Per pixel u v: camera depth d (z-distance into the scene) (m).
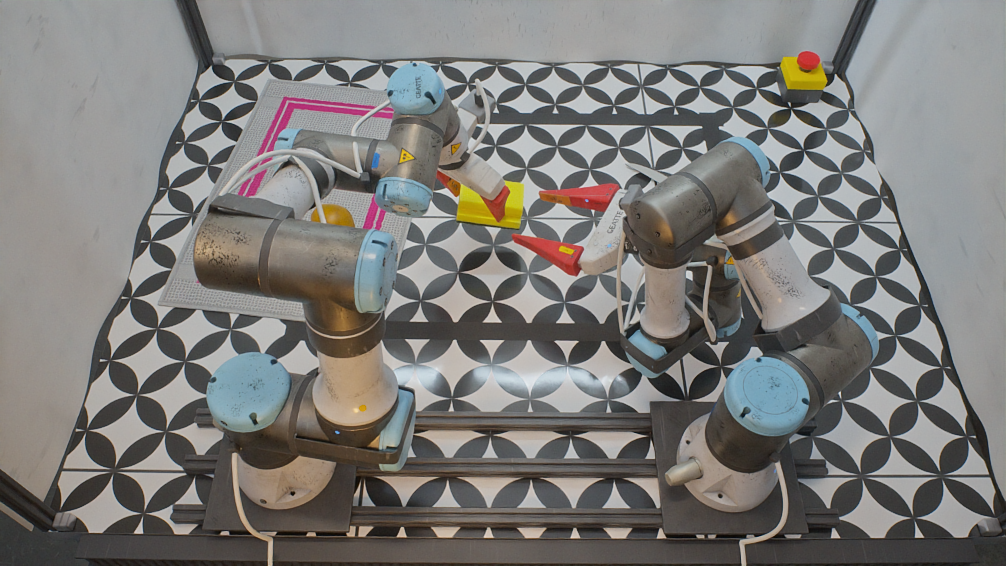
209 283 0.708
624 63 1.706
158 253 1.247
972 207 1.113
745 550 0.990
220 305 1.187
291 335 1.161
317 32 1.489
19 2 0.942
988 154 1.073
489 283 1.223
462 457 1.034
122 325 1.167
